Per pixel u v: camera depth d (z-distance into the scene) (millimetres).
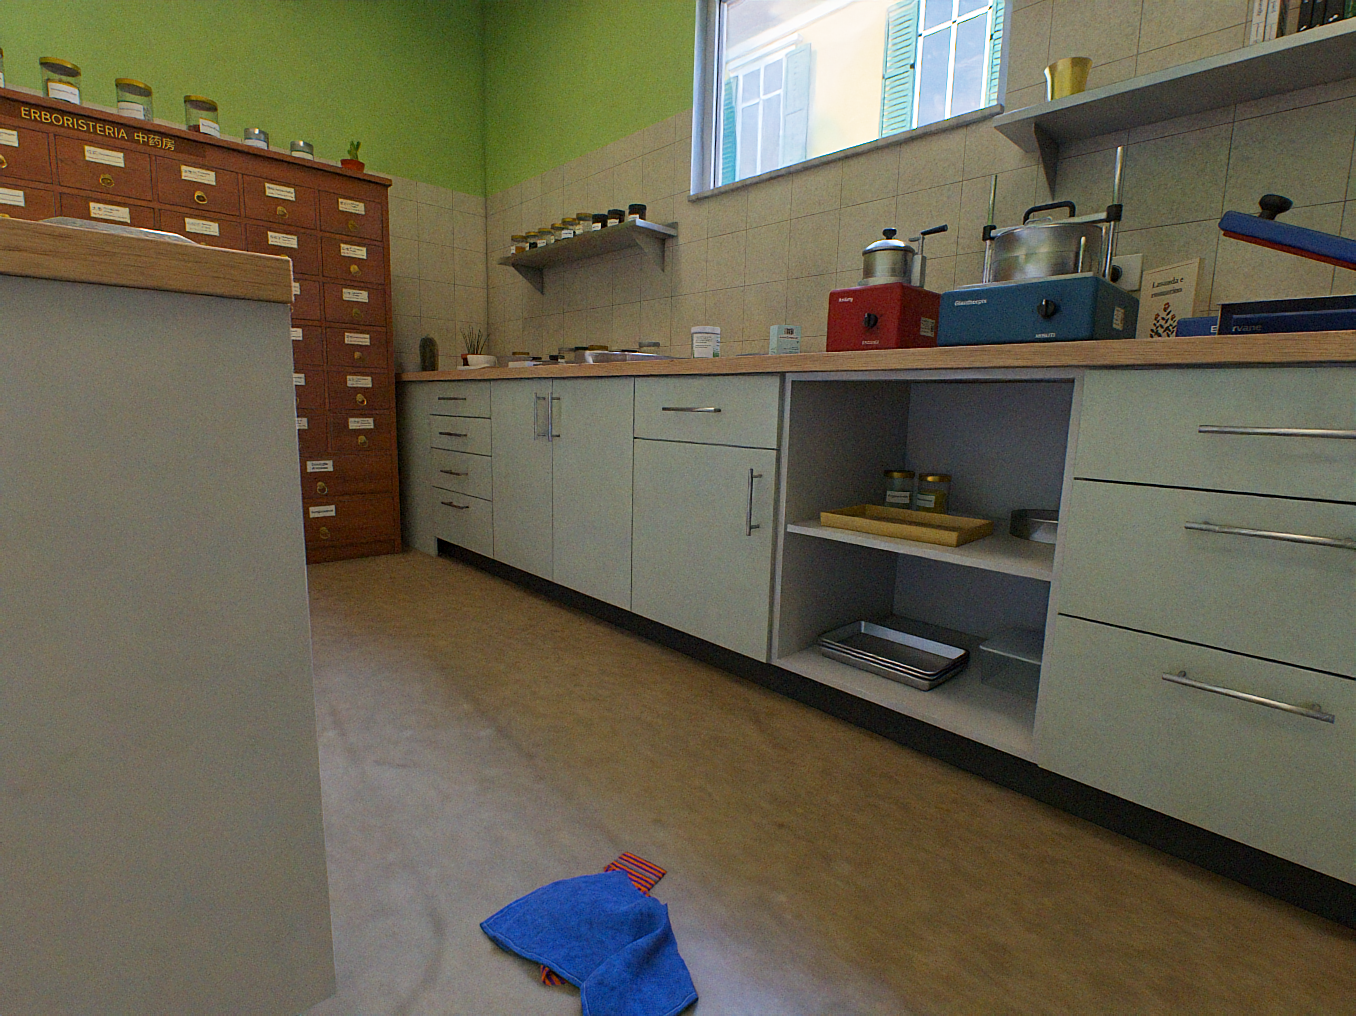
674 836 1163
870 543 1474
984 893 1039
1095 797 1217
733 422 1697
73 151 2250
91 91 2582
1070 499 1161
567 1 3054
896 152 1966
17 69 2433
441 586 2682
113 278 512
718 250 2514
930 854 1130
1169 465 1035
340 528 3024
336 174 2822
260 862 651
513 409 2500
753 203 2373
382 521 3151
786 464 1610
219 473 586
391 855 1092
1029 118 1507
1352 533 889
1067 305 1217
